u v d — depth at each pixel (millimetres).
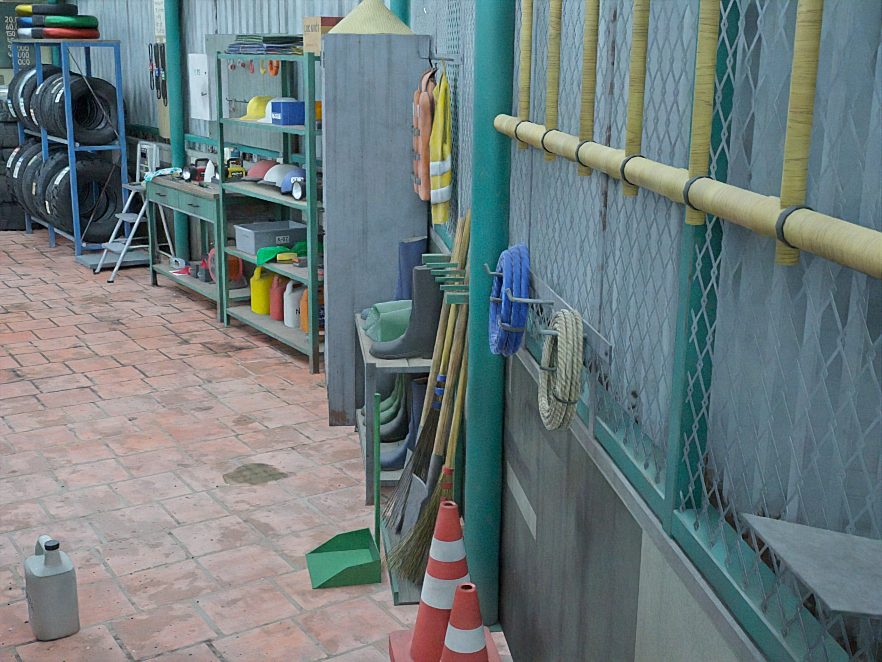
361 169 4857
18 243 9874
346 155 4834
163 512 4155
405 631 3204
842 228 1076
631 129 1769
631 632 1994
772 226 1215
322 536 3968
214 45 7864
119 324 7004
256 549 3856
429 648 2995
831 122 1373
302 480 4485
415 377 4604
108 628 3319
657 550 1838
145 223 9746
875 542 936
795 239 1162
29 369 5989
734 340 1745
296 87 7093
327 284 4967
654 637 1862
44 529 3993
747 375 1654
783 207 1207
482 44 2921
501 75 2933
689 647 1691
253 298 6841
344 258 4946
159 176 7722
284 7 7069
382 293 5009
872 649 1290
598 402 2224
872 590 822
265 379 5866
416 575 3568
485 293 3079
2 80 11124
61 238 10171
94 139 8909
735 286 1726
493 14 2891
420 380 4343
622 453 2037
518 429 3017
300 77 6996
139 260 8795
